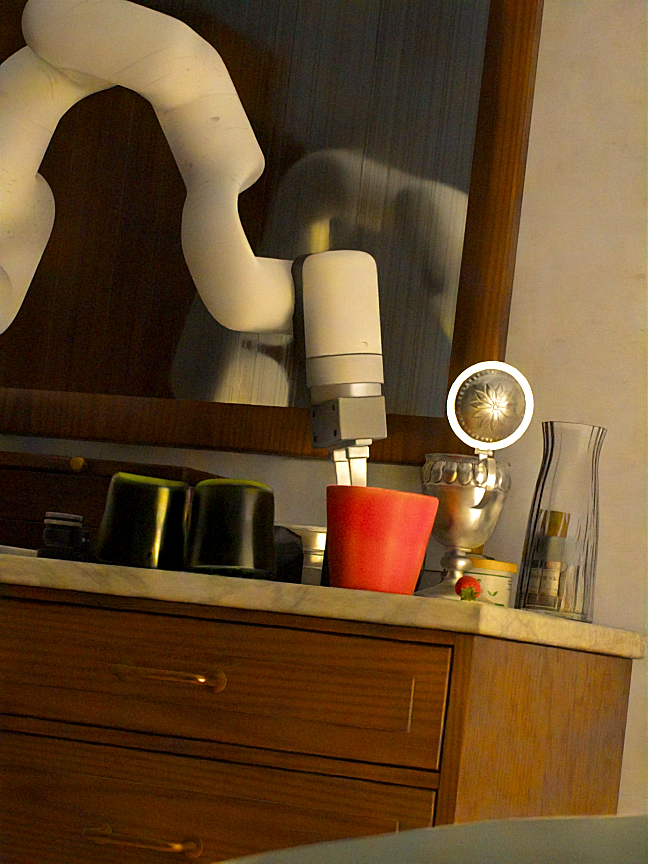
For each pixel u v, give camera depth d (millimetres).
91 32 2476
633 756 2633
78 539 2408
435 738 2201
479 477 2385
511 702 2294
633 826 778
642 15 2743
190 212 2452
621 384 2695
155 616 2335
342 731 2239
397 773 2213
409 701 2212
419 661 2218
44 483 2659
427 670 2213
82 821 2332
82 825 2332
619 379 2696
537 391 2734
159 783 2309
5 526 2670
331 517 2297
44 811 2351
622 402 2692
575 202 2746
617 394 2695
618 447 2686
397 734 2217
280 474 2851
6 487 2676
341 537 2283
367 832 2212
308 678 2256
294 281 2442
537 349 2741
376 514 2266
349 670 2241
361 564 2272
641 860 669
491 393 2370
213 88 2506
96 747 2341
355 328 2399
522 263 2762
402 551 2274
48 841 2344
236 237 2413
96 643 2352
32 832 2353
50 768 2359
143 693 2324
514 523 2724
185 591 2302
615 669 2573
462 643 2203
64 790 2345
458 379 2376
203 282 2429
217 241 2418
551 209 2757
